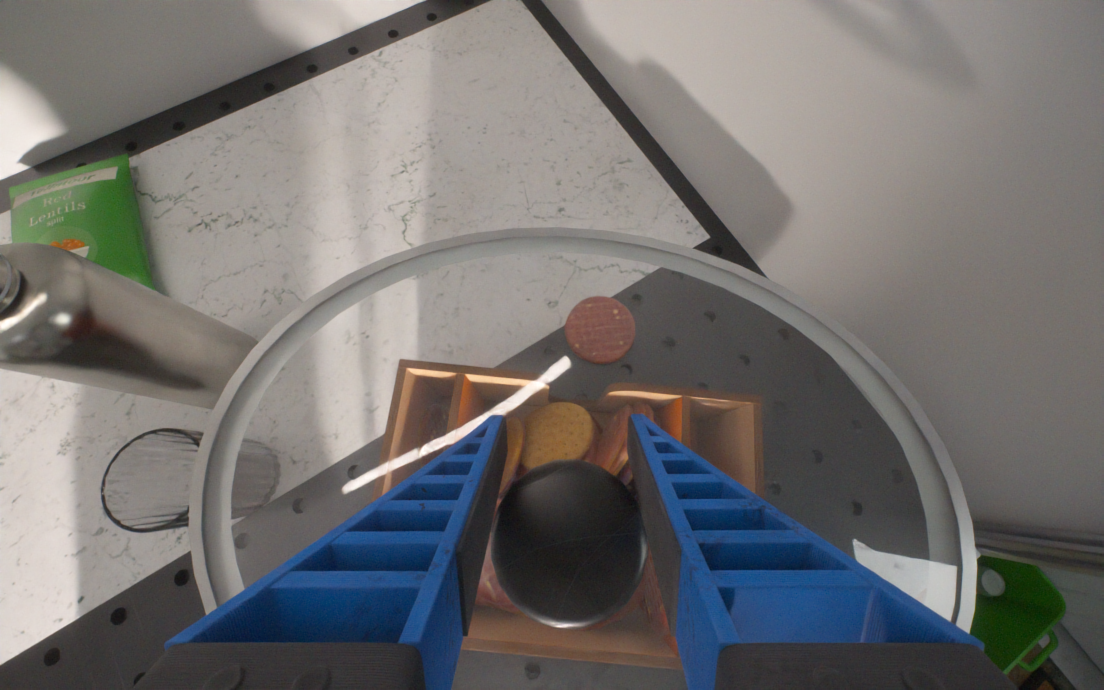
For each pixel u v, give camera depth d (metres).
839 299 0.396
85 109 0.454
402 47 0.529
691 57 0.397
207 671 0.060
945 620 0.066
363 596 0.075
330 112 0.500
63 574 0.368
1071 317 0.256
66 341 0.249
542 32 0.543
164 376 0.318
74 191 0.426
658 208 0.482
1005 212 0.257
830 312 0.414
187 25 0.444
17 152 0.453
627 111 0.516
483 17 0.546
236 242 0.454
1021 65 0.220
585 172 0.491
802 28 0.301
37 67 0.409
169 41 0.446
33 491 0.384
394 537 0.087
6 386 0.407
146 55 0.445
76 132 0.466
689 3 0.369
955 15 0.231
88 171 0.451
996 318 0.291
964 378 0.333
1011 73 0.224
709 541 0.085
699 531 0.088
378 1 0.522
